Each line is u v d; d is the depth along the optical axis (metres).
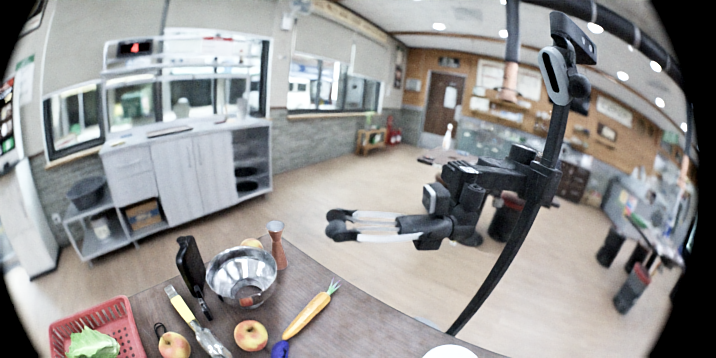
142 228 1.235
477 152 4.044
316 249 1.582
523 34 2.053
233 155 2.032
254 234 1.650
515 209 1.601
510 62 1.210
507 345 0.755
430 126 5.234
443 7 2.204
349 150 4.176
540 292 1.077
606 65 1.221
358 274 1.376
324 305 0.389
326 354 0.300
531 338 0.740
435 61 4.593
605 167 2.427
